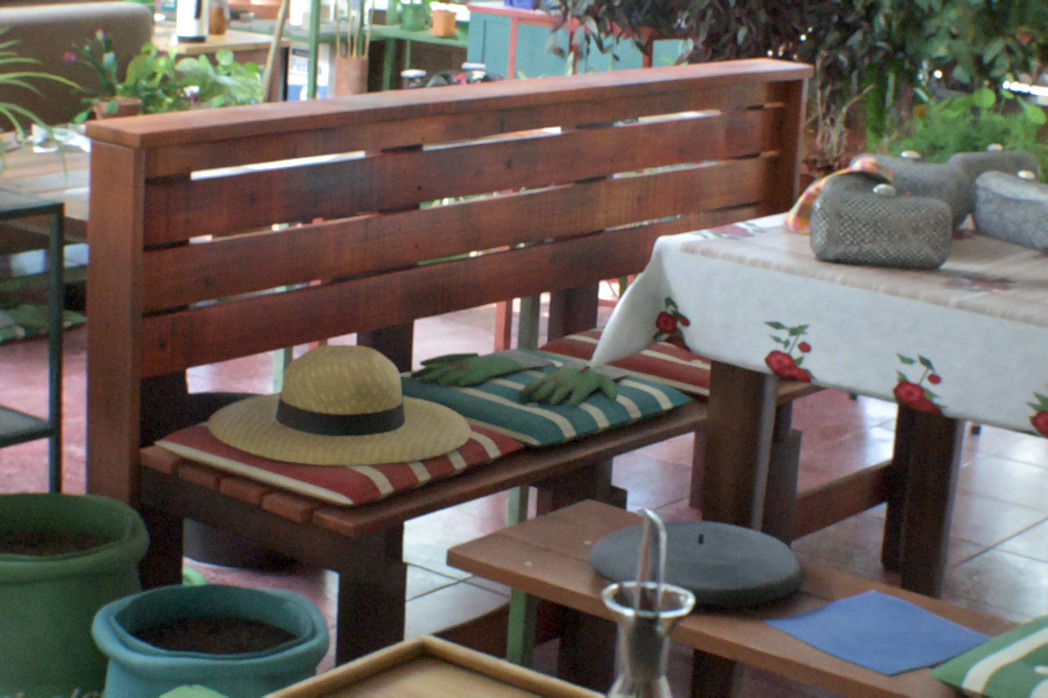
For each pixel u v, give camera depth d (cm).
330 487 287.1
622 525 285.5
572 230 382.1
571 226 381.7
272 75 618.6
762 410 316.1
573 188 380.0
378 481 289.9
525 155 367.8
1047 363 276.5
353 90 818.1
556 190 376.3
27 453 448.2
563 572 266.6
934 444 370.8
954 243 325.9
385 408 304.0
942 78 628.6
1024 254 321.0
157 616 271.7
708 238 315.4
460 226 358.2
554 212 377.1
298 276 330.8
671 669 356.1
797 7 602.1
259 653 253.2
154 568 321.7
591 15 577.5
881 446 491.8
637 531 271.7
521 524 283.5
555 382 333.0
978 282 298.5
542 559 270.8
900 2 574.9
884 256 303.5
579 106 376.6
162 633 267.4
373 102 335.5
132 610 267.5
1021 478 473.2
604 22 570.6
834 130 560.5
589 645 334.3
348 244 338.1
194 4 624.1
